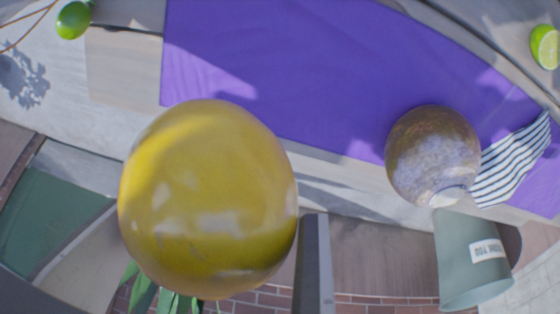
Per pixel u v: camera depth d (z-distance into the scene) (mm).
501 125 379
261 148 85
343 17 305
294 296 61
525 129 361
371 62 343
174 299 1121
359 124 415
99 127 1501
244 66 364
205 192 72
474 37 293
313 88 380
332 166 950
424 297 1602
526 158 387
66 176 1469
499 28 271
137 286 923
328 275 65
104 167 1611
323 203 1817
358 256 1705
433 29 296
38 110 1425
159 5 305
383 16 296
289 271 1527
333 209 1856
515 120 367
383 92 372
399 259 1764
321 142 446
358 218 1906
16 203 1207
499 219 1128
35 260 1071
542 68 289
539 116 343
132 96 410
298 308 56
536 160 417
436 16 284
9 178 1275
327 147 452
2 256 968
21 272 983
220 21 320
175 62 363
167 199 70
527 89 323
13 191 1240
